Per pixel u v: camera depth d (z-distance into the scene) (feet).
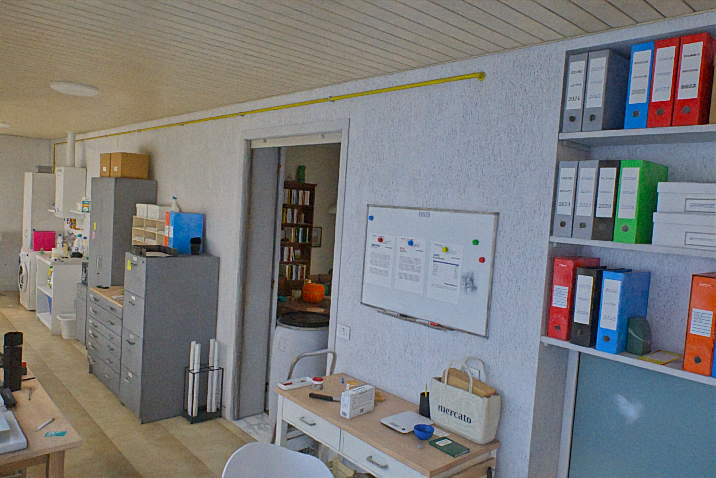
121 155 17.602
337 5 6.724
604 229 6.960
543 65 7.640
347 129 10.804
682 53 6.297
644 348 6.914
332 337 11.109
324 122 11.369
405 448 7.605
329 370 11.175
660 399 7.351
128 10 7.438
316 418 8.926
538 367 7.703
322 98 11.481
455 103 8.810
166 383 14.147
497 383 8.167
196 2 6.949
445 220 8.901
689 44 6.244
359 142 10.578
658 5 6.062
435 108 9.128
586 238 7.141
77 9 7.540
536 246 7.699
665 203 6.502
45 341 20.487
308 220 25.784
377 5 6.633
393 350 9.830
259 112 13.400
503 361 8.092
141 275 13.712
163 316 13.925
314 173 26.634
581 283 7.185
